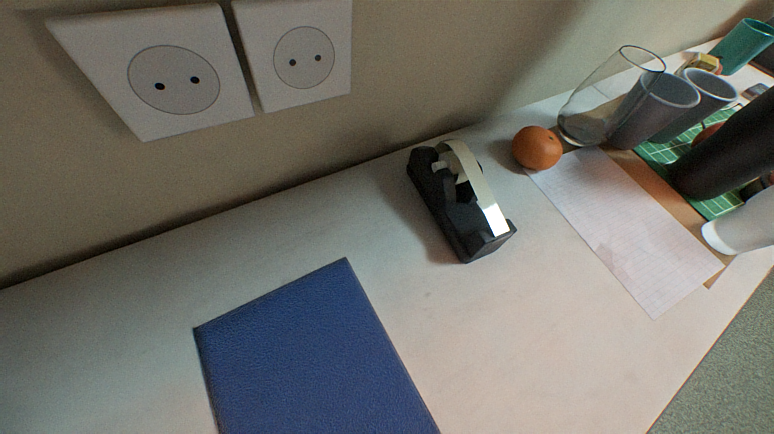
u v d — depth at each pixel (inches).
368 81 12.10
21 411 8.36
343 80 10.27
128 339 9.65
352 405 9.47
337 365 10.02
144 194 10.72
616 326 12.36
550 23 15.51
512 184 15.98
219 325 10.13
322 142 13.48
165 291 10.60
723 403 45.55
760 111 13.66
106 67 6.60
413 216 13.91
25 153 7.84
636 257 14.45
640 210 16.27
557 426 10.06
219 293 10.82
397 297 11.69
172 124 8.35
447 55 13.33
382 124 14.74
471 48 13.81
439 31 12.01
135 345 9.59
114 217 10.81
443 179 12.17
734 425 44.03
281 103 9.68
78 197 9.52
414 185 14.95
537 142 15.35
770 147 13.60
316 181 14.21
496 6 12.57
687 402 44.86
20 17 5.99
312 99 10.20
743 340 51.95
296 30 8.12
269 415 9.00
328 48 9.03
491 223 11.31
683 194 17.39
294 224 12.79
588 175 17.22
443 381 10.31
